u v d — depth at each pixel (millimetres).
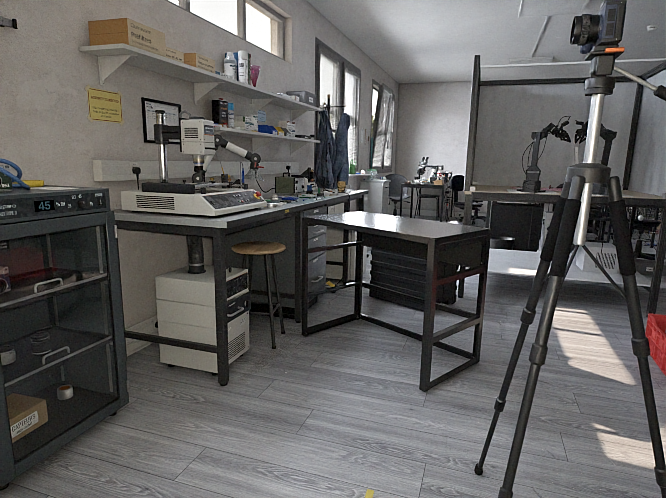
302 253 2669
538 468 1610
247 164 3485
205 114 3003
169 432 1777
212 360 2202
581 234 1067
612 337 2857
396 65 7318
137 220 2119
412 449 1702
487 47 6069
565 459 1662
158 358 2428
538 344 1016
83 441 1710
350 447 1707
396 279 3383
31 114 1869
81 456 1625
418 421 1887
